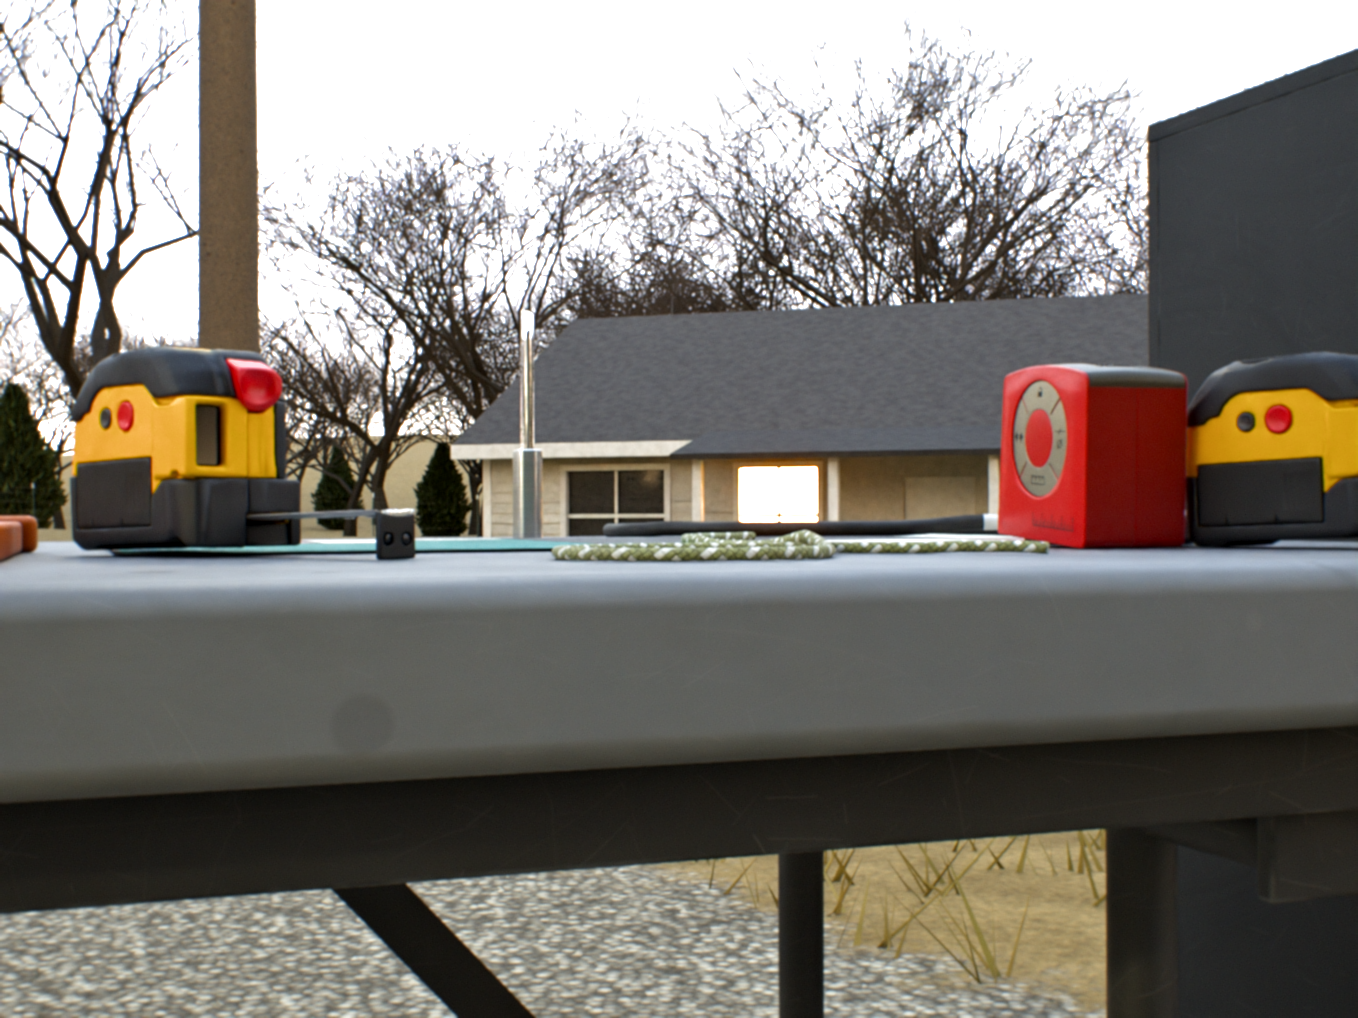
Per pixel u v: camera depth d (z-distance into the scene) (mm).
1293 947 937
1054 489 618
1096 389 598
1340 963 901
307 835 393
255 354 560
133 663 345
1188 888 1027
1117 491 601
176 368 541
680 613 384
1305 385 582
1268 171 955
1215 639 432
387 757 363
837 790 438
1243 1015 978
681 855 424
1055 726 418
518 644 372
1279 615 439
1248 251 972
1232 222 985
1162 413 605
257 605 354
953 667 407
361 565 459
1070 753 461
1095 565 430
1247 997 974
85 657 342
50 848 375
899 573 408
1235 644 434
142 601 347
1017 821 456
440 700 366
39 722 339
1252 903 970
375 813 399
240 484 544
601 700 378
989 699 410
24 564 484
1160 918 588
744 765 430
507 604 372
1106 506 600
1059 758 460
